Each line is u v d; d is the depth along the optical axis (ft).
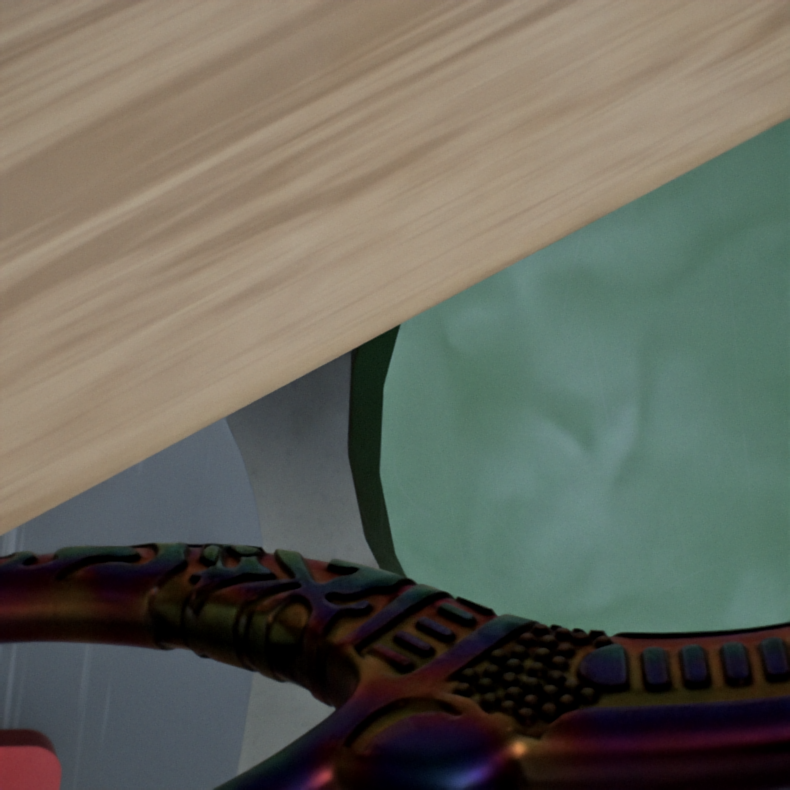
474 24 1.256
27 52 1.177
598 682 0.330
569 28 1.277
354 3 1.228
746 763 0.322
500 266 1.324
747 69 1.325
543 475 2.245
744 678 0.327
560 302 2.179
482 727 0.324
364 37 1.237
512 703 0.328
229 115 1.227
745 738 0.320
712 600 2.373
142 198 1.228
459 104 1.271
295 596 0.357
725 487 2.326
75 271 1.230
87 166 1.210
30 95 1.186
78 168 1.209
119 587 0.367
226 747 2.241
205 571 0.365
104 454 1.276
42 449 1.262
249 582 0.361
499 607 2.285
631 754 0.322
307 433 3.261
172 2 1.193
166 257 1.245
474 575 2.261
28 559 0.375
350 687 0.342
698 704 0.324
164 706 2.199
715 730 0.321
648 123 1.316
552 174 1.307
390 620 0.348
